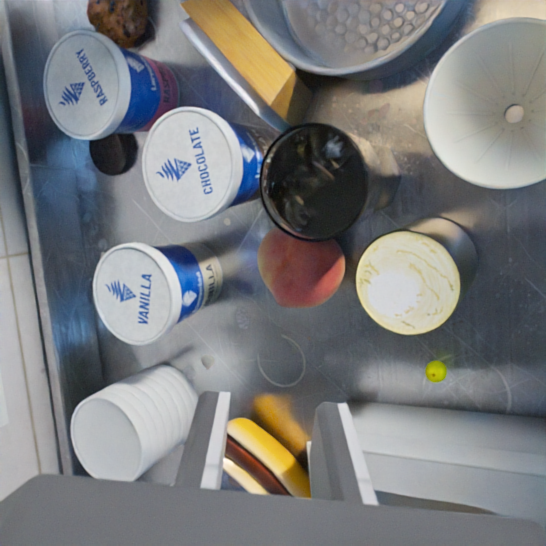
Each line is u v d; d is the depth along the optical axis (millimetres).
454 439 473
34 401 671
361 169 411
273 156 441
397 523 98
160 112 590
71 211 688
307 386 597
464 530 98
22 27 631
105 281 560
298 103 519
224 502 98
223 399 159
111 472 598
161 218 649
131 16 596
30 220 646
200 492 100
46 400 687
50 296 656
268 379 618
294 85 488
